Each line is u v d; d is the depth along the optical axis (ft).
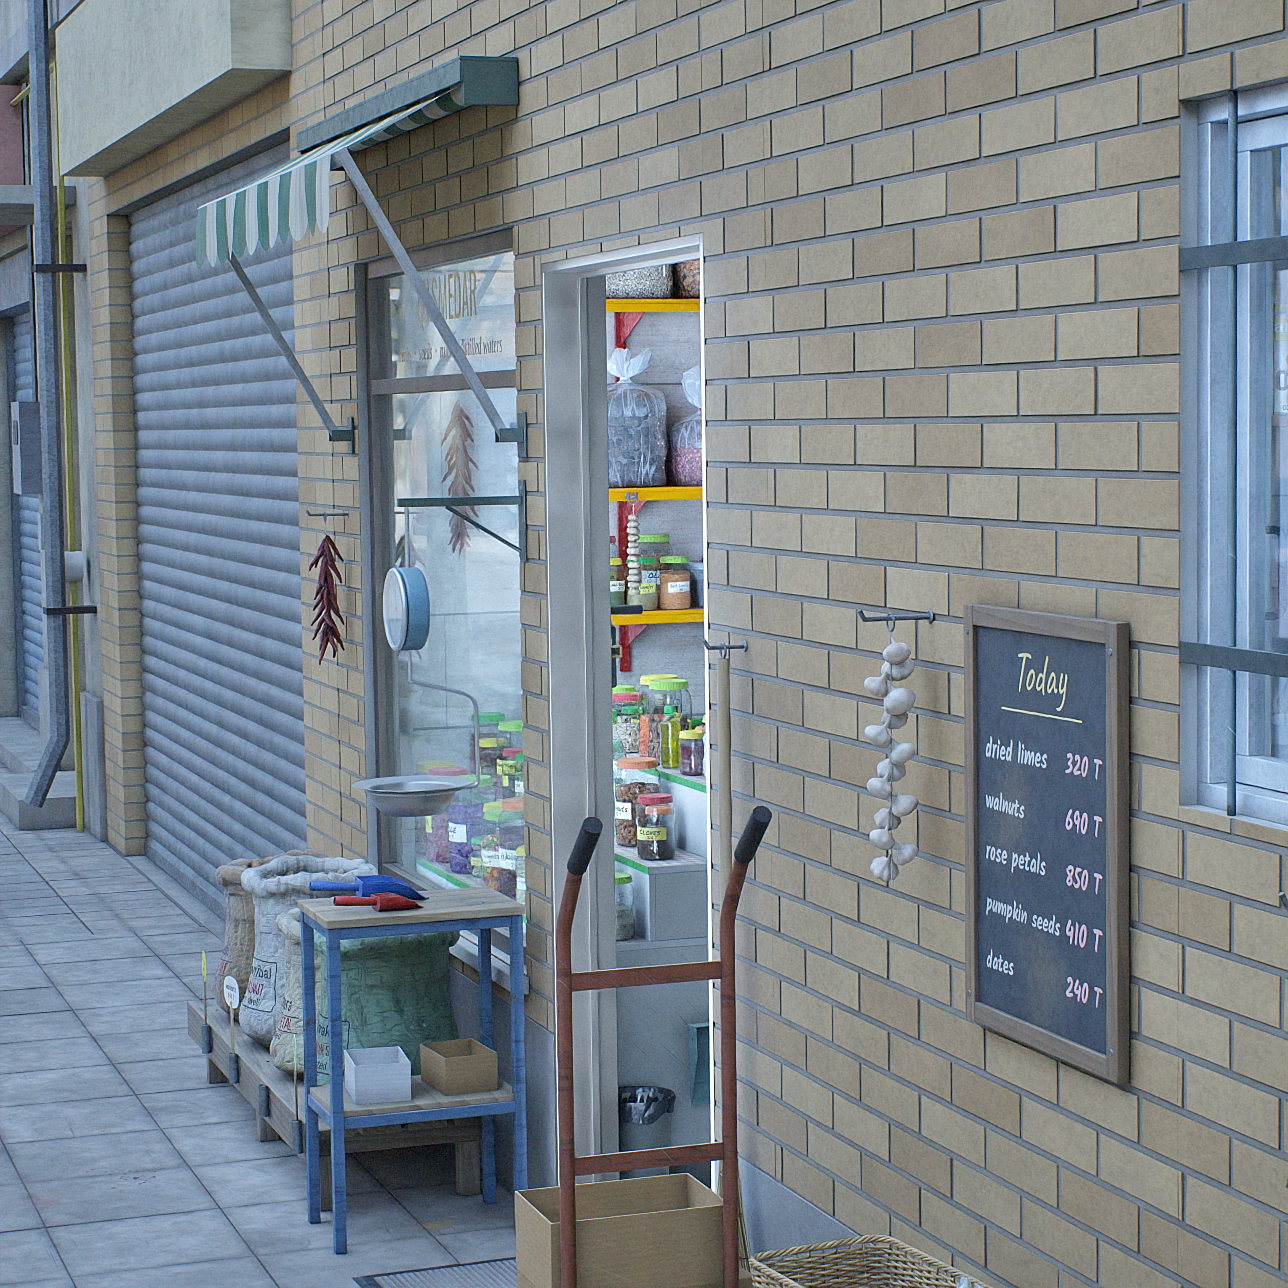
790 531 15.793
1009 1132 13.502
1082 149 12.434
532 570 20.435
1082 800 12.561
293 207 21.077
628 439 25.999
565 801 20.245
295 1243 20.405
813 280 15.338
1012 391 13.158
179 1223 20.951
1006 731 13.242
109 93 33.975
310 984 20.748
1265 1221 11.359
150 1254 20.183
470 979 22.508
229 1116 24.197
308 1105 20.808
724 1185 15.032
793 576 15.769
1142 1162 12.282
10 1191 21.893
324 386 26.444
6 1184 22.114
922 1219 14.478
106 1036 27.451
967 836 13.629
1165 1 11.723
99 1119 24.162
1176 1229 12.027
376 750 25.508
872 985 14.962
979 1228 13.846
